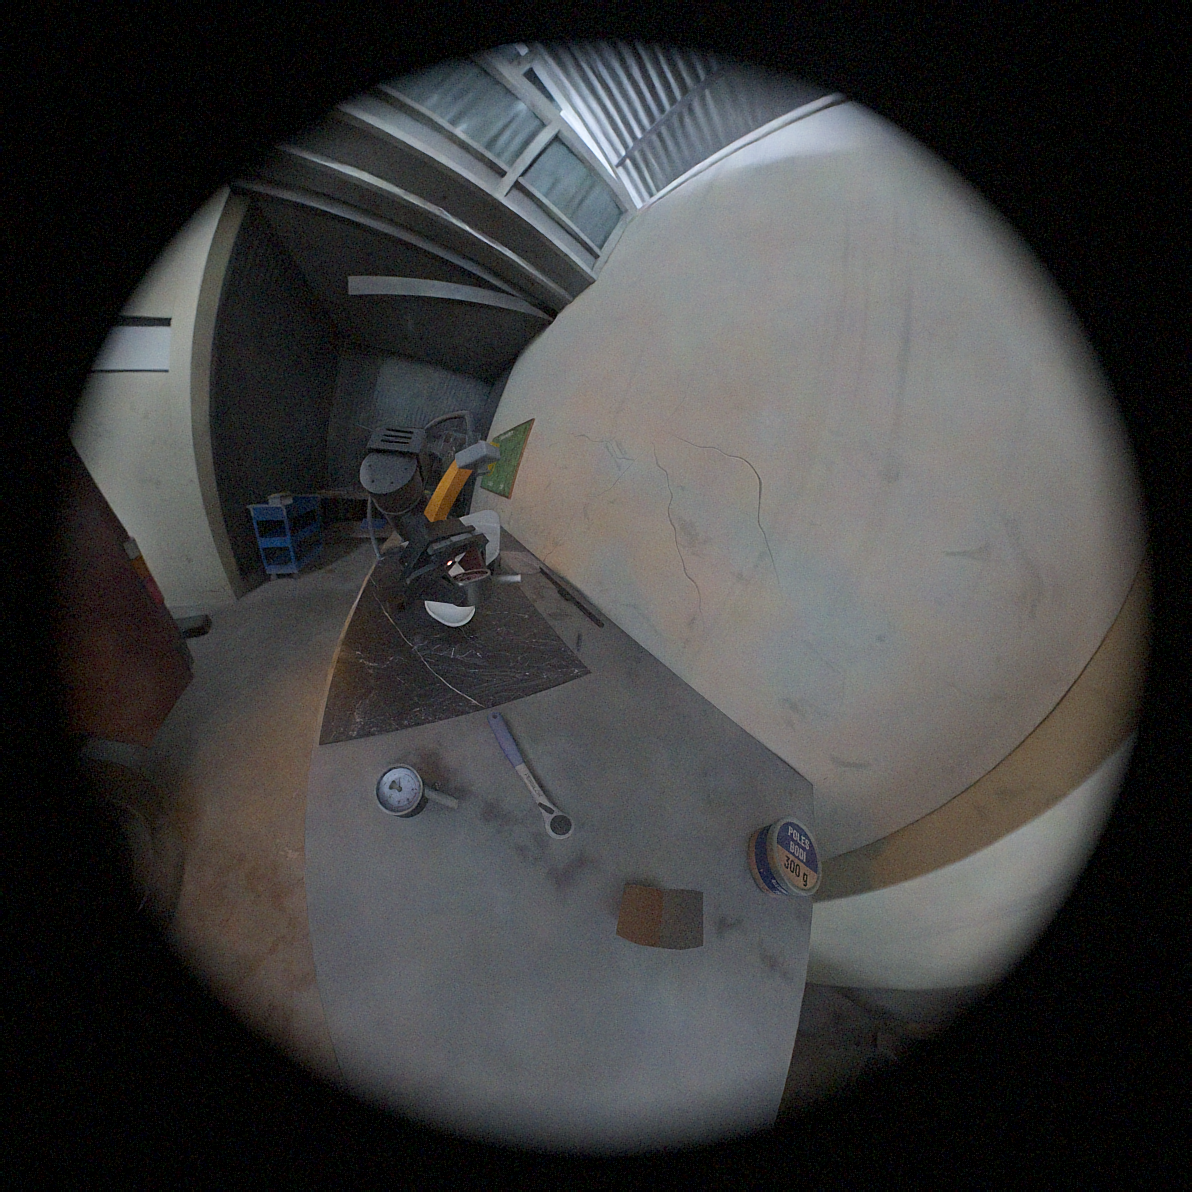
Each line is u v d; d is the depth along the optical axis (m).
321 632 0.712
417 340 0.975
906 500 0.118
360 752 0.115
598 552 0.709
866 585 0.200
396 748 0.147
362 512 2.033
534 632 0.474
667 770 0.255
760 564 0.364
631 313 0.445
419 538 0.159
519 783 0.186
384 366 1.082
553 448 0.891
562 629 0.527
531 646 0.428
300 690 0.404
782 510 0.313
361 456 1.613
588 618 0.620
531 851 0.118
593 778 0.222
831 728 0.231
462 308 0.702
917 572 0.120
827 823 0.169
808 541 0.282
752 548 0.373
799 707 0.292
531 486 1.055
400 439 0.107
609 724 0.317
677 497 0.490
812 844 0.091
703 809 0.194
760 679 0.365
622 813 0.182
